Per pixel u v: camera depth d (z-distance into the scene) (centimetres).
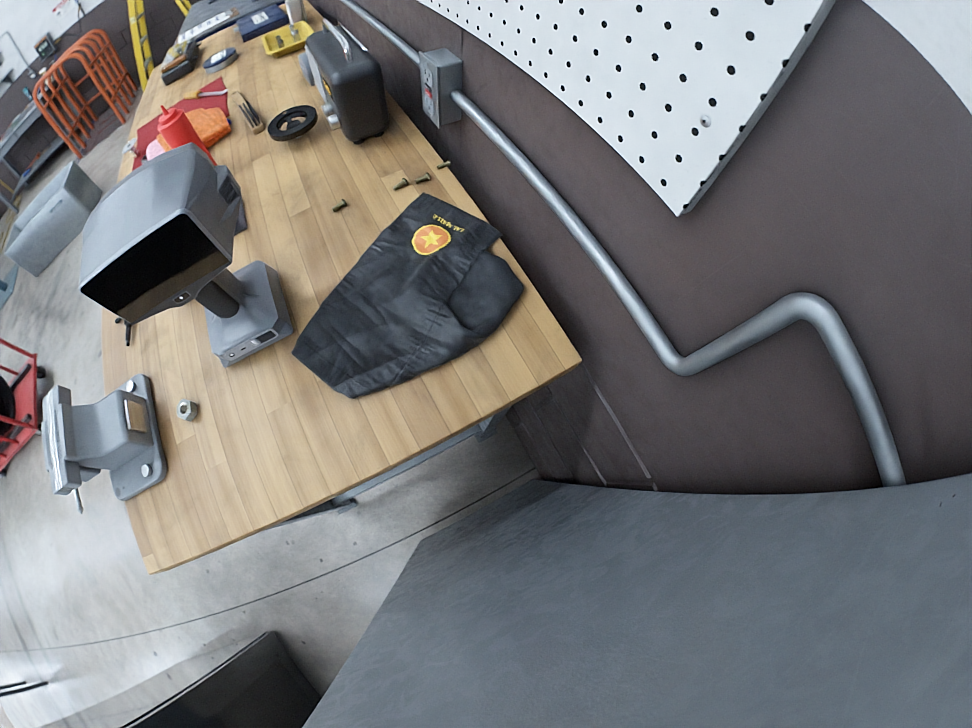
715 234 22.3
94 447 28.4
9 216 166.9
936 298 8.3
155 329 42.7
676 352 31.8
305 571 107.7
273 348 43.0
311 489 37.6
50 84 110.8
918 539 6.6
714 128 16.4
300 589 105.0
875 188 9.9
